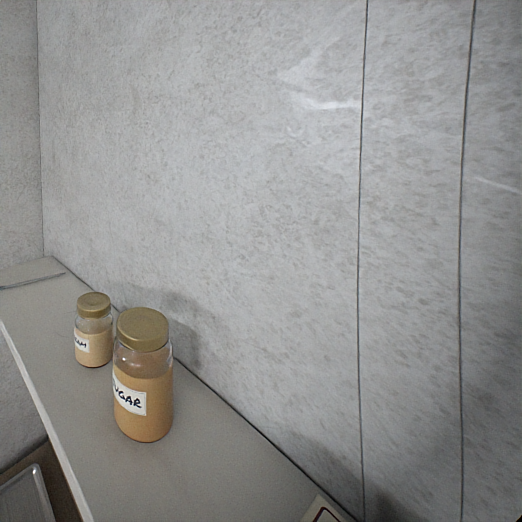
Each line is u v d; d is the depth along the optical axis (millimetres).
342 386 310
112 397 430
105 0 635
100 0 651
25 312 635
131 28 567
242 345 400
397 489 283
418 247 259
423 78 252
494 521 238
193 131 455
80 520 787
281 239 351
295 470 345
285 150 344
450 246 245
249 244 385
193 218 461
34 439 1007
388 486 288
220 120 414
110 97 635
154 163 530
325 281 316
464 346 244
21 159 949
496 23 225
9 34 915
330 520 259
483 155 230
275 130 352
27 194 964
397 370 276
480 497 244
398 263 269
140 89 553
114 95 622
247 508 313
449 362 251
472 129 234
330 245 311
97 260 708
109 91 637
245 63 380
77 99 756
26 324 595
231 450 362
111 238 654
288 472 343
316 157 318
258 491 326
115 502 316
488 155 229
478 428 242
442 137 245
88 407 416
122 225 618
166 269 515
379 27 273
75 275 800
